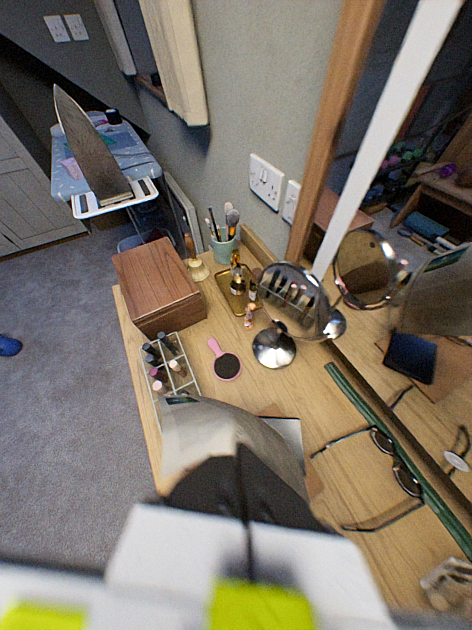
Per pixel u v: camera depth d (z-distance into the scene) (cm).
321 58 28.4
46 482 98.9
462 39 14.0
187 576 6.1
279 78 35.7
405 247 22.7
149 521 7.1
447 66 15.1
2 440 109.4
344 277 32.5
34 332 146.0
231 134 56.8
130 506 93.0
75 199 75.5
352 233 27.9
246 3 35.5
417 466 38.8
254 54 38.5
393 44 17.1
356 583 6.7
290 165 41.8
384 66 18.1
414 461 39.2
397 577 31.5
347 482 37.9
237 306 60.3
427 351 25.2
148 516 7.2
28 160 147.2
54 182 80.0
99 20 116.0
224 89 51.3
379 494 36.8
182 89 56.1
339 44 19.7
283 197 47.9
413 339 26.3
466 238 17.9
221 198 82.9
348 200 26.4
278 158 44.1
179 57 51.2
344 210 27.6
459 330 21.3
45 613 5.4
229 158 63.4
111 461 102.6
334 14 25.1
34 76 157.5
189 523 7.3
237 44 41.3
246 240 72.5
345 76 20.3
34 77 157.9
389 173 21.1
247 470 11.2
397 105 18.4
